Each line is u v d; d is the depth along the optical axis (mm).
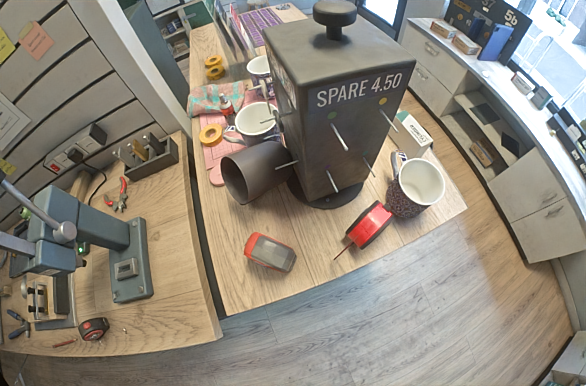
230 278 356
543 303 890
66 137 413
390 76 176
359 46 176
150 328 359
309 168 275
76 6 205
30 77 236
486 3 926
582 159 635
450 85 1286
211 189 438
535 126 815
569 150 714
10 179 360
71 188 543
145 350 334
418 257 1183
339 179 344
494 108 1263
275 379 922
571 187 634
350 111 203
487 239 1176
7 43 143
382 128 253
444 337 946
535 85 913
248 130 459
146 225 470
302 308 1105
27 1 122
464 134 1455
